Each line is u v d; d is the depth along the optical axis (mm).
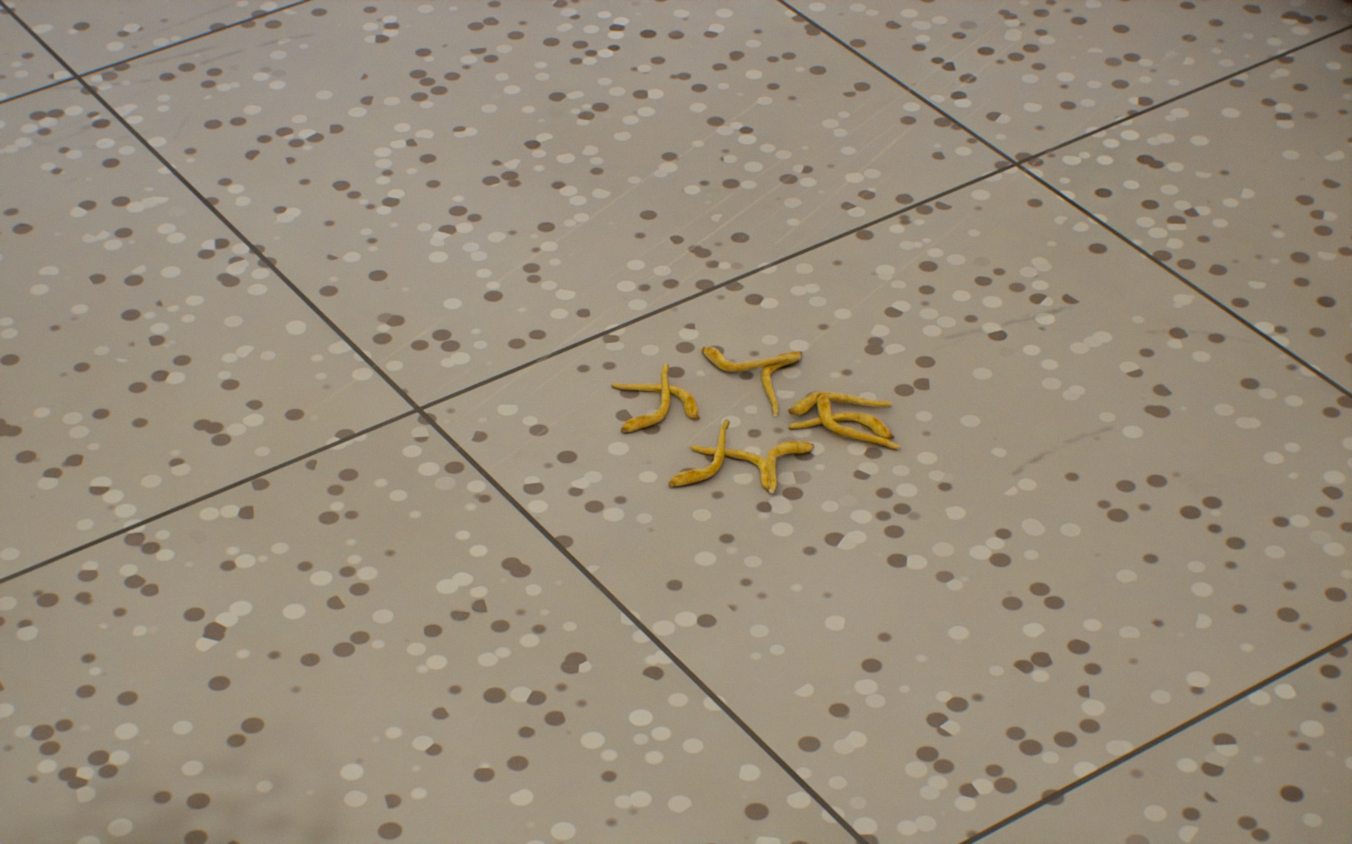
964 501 1102
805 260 1226
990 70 1343
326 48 1363
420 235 1243
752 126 1308
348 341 1185
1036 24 1375
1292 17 1378
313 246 1237
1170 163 1281
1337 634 1043
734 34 1370
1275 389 1155
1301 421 1139
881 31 1371
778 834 969
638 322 1193
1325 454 1123
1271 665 1031
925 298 1204
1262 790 983
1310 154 1286
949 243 1235
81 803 983
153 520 1098
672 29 1374
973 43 1362
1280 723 1008
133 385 1163
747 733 1006
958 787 985
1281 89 1328
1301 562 1074
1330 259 1224
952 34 1368
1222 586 1064
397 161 1288
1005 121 1309
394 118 1315
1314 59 1348
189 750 1002
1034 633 1045
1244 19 1377
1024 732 1006
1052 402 1149
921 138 1299
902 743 1002
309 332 1190
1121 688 1022
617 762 996
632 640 1044
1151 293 1206
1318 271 1217
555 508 1101
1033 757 996
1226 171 1276
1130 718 1011
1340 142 1293
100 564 1078
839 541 1085
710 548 1083
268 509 1102
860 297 1205
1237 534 1086
